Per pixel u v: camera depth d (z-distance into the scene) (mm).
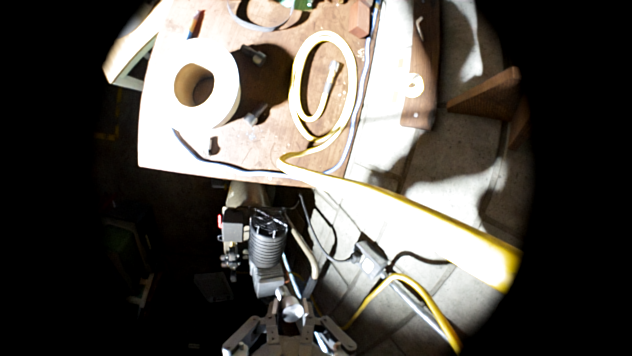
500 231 110
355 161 492
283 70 311
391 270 297
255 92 299
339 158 470
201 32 193
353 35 356
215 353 1629
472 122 175
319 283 556
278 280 436
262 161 358
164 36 153
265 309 1304
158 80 130
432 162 257
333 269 496
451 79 207
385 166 376
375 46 423
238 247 559
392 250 311
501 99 89
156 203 844
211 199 1102
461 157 198
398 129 346
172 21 148
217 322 1470
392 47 356
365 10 298
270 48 278
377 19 370
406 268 263
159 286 715
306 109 370
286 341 86
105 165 503
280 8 247
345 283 427
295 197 920
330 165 461
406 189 310
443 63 218
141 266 559
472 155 177
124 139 583
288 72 318
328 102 392
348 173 514
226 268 1354
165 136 227
